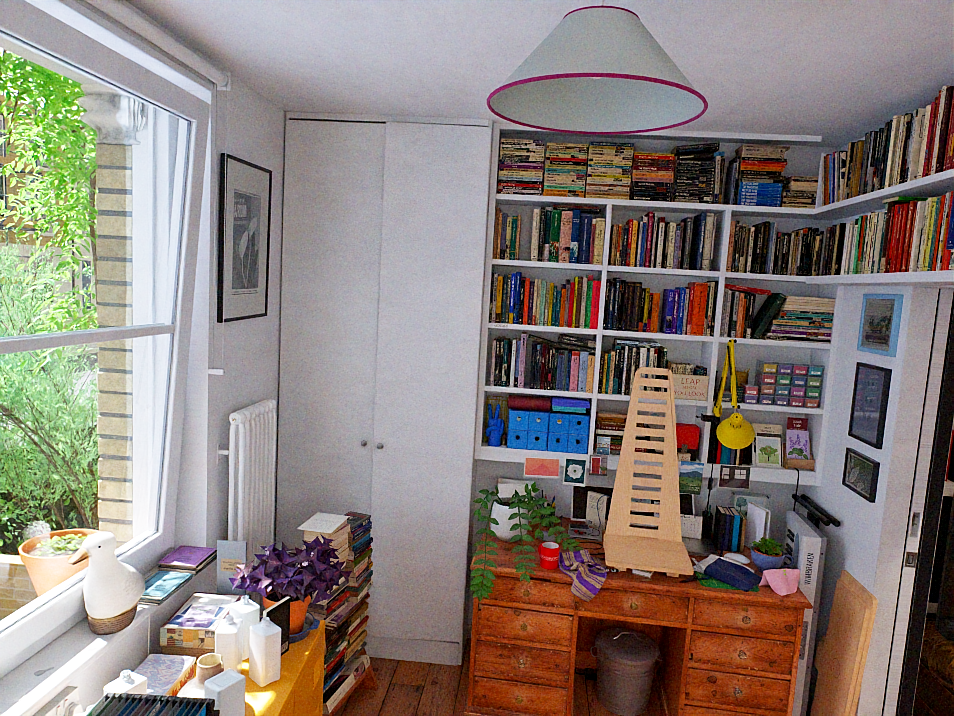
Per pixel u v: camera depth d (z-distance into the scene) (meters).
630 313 3.302
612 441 3.394
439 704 3.151
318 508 3.438
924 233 2.240
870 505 2.811
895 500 2.693
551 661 2.915
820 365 3.323
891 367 2.719
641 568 2.813
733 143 3.363
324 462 3.408
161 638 2.290
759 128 3.049
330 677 2.871
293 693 2.230
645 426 3.554
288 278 3.320
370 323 3.310
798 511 3.541
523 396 3.415
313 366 3.358
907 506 2.691
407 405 3.319
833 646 2.931
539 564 2.944
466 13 1.944
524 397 3.407
